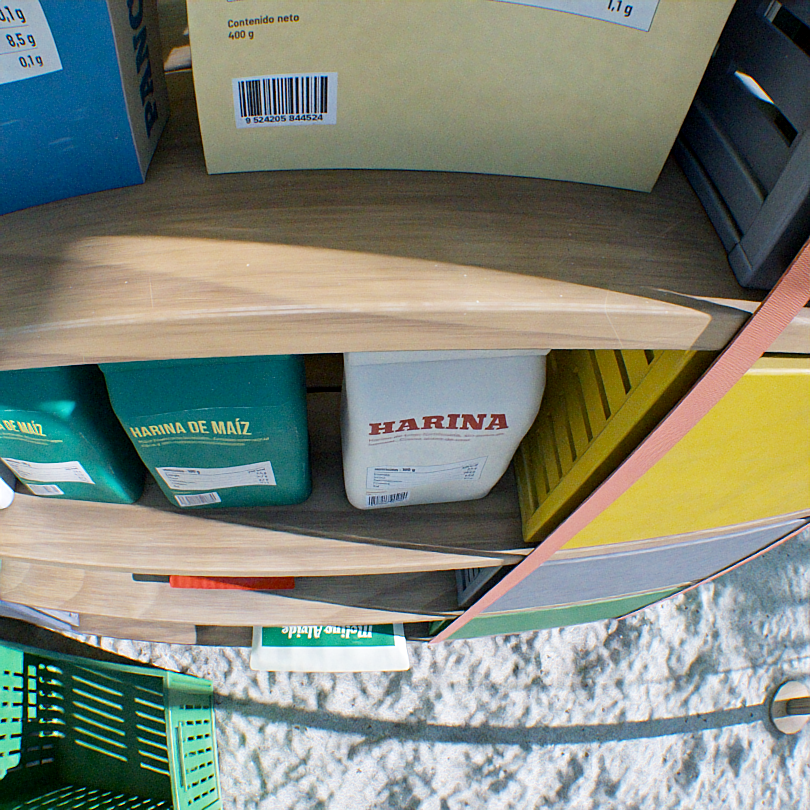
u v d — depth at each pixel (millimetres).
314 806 941
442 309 174
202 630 1003
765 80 154
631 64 156
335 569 453
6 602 710
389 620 744
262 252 177
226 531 457
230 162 189
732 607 1199
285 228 182
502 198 197
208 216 183
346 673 1089
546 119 180
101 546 437
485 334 186
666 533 460
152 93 182
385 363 328
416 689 1085
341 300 170
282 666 949
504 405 352
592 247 190
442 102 174
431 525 476
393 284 174
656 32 143
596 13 139
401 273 177
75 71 136
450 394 344
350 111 175
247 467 392
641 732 1053
